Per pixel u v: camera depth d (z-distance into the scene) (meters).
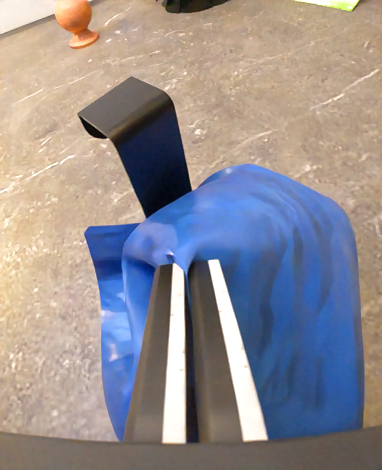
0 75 0.510
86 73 0.419
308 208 0.119
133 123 0.127
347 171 0.202
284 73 0.297
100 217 0.237
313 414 0.094
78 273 0.208
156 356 0.050
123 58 0.419
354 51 0.291
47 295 0.202
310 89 0.270
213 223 0.097
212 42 0.381
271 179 0.138
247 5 0.432
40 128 0.353
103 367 0.156
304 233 0.107
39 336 0.184
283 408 0.093
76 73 0.428
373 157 0.203
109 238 0.169
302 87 0.275
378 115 0.227
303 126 0.242
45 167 0.300
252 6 0.425
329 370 0.100
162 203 0.166
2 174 0.312
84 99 0.370
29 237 0.243
